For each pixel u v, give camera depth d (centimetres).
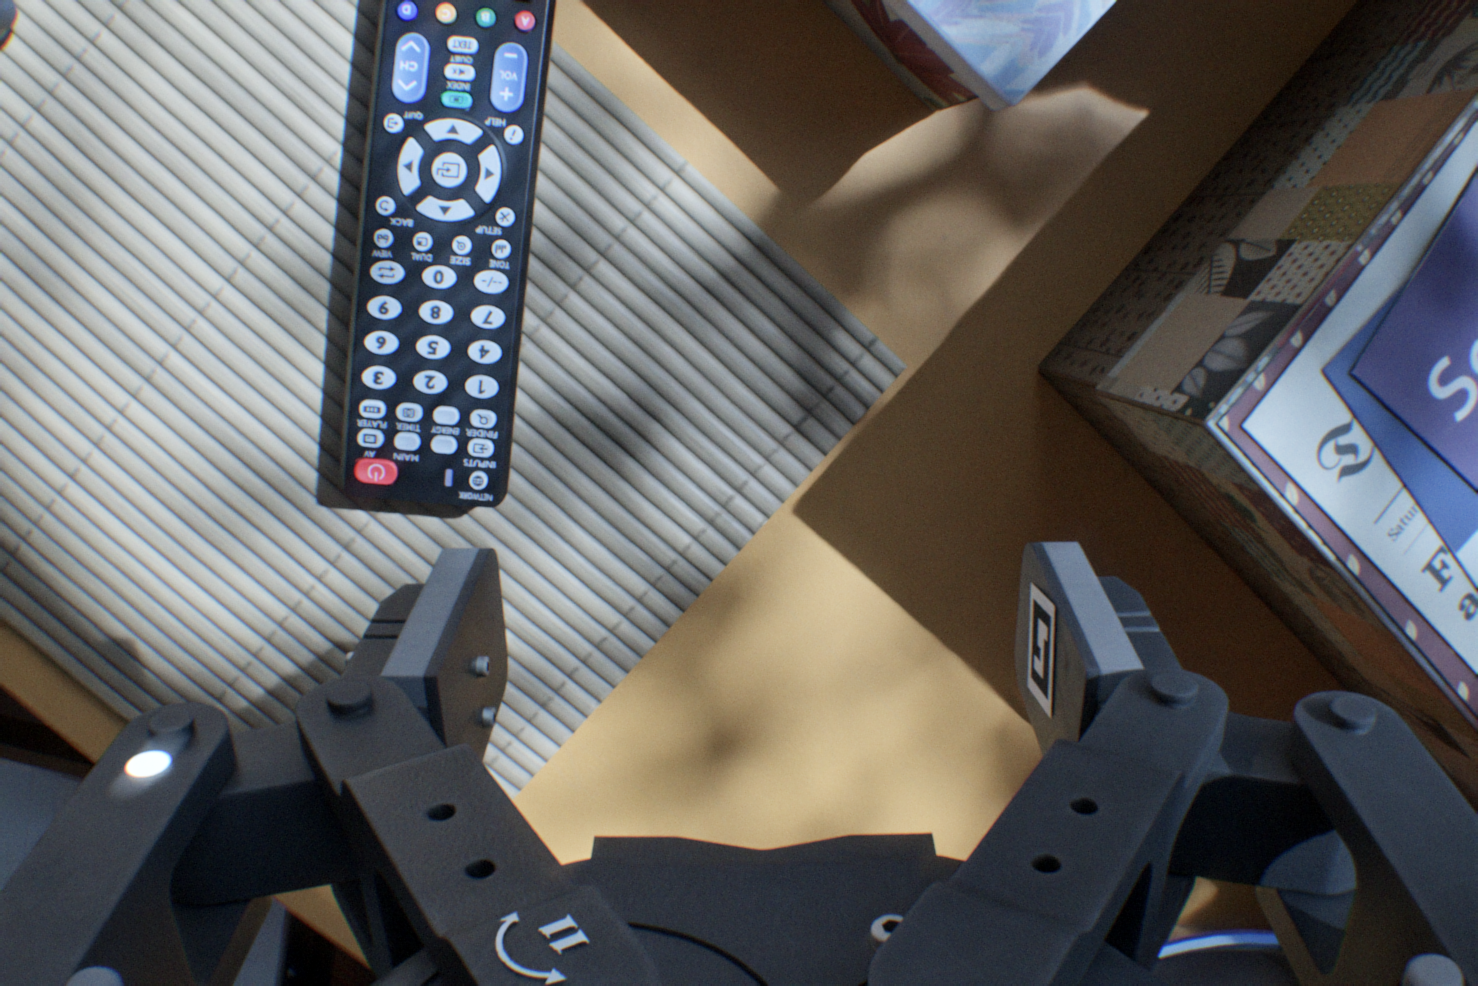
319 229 36.9
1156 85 40.0
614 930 9.3
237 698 39.1
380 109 34.6
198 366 37.1
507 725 40.4
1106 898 9.9
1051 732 16.0
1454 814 11.3
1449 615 30.6
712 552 40.3
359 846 11.7
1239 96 40.4
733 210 38.5
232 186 36.3
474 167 35.2
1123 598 16.7
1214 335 31.4
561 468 39.2
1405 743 12.5
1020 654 18.0
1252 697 44.5
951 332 40.5
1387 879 10.8
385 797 11.2
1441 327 28.9
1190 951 41.2
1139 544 42.8
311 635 39.0
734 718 41.9
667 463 39.6
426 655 14.7
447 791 11.3
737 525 40.3
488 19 34.4
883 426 40.8
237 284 36.8
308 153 36.4
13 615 37.6
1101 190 40.4
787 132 38.7
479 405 36.4
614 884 11.1
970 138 39.5
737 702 41.8
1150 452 37.9
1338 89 36.5
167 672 38.6
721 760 42.1
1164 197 40.7
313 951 84.4
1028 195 40.1
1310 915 12.9
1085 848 10.5
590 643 40.3
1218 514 35.5
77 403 36.7
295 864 13.4
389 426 36.2
